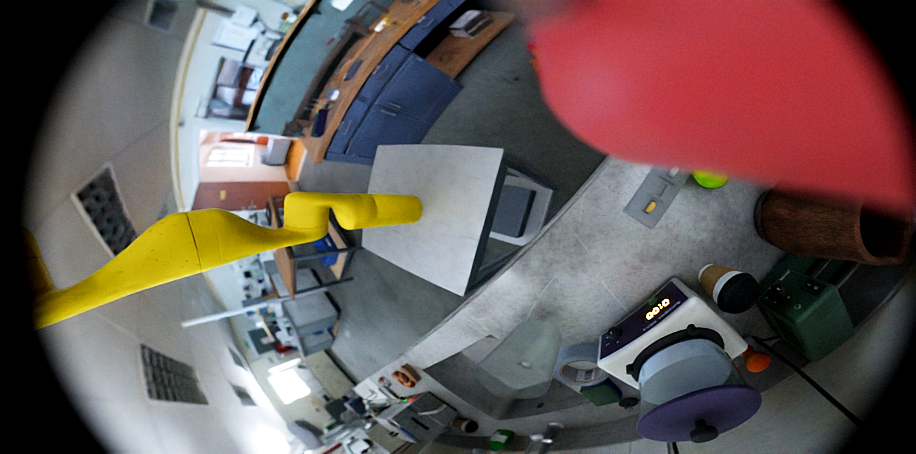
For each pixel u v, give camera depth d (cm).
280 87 73.6
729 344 11.5
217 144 247.3
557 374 30.4
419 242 56.8
